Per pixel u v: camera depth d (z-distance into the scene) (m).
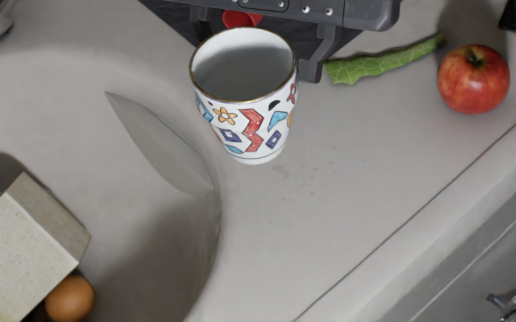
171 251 1.217
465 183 1.053
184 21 1.216
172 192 1.212
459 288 1.273
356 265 1.005
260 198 1.059
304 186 1.066
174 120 1.171
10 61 1.202
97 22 1.224
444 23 1.194
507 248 1.322
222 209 1.065
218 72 0.906
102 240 1.235
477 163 1.067
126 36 1.208
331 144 1.097
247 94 0.925
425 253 1.011
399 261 1.001
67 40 1.209
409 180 1.063
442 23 1.194
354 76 1.146
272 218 1.044
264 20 1.211
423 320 1.243
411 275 1.013
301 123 1.116
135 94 1.195
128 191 1.260
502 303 1.434
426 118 1.111
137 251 1.223
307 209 1.048
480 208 1.049
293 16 0.877
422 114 1.115
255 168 1.083
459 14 1.201
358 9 0.861
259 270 1.007
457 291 1.274
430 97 1.128
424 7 1.211
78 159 1.266
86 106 1.228
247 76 0.916
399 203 1.046
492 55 1.084
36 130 1.249
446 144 1.088
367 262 1.002
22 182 1.170
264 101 0.838
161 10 1.229
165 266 1.206
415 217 1.031
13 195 1.119
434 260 1.035
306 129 1.111
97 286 1.196
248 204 1.056
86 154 1.261
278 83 0.908
